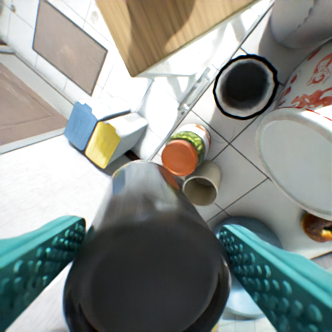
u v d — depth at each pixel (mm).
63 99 1491
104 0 458
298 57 331
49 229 65
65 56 1377
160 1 421
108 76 1338
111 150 1087
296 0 183
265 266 56
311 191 247
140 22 452
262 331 484
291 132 225
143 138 1458
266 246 64
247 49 350
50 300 688
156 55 472
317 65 216
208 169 421
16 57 1492
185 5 409
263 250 62
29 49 1460
